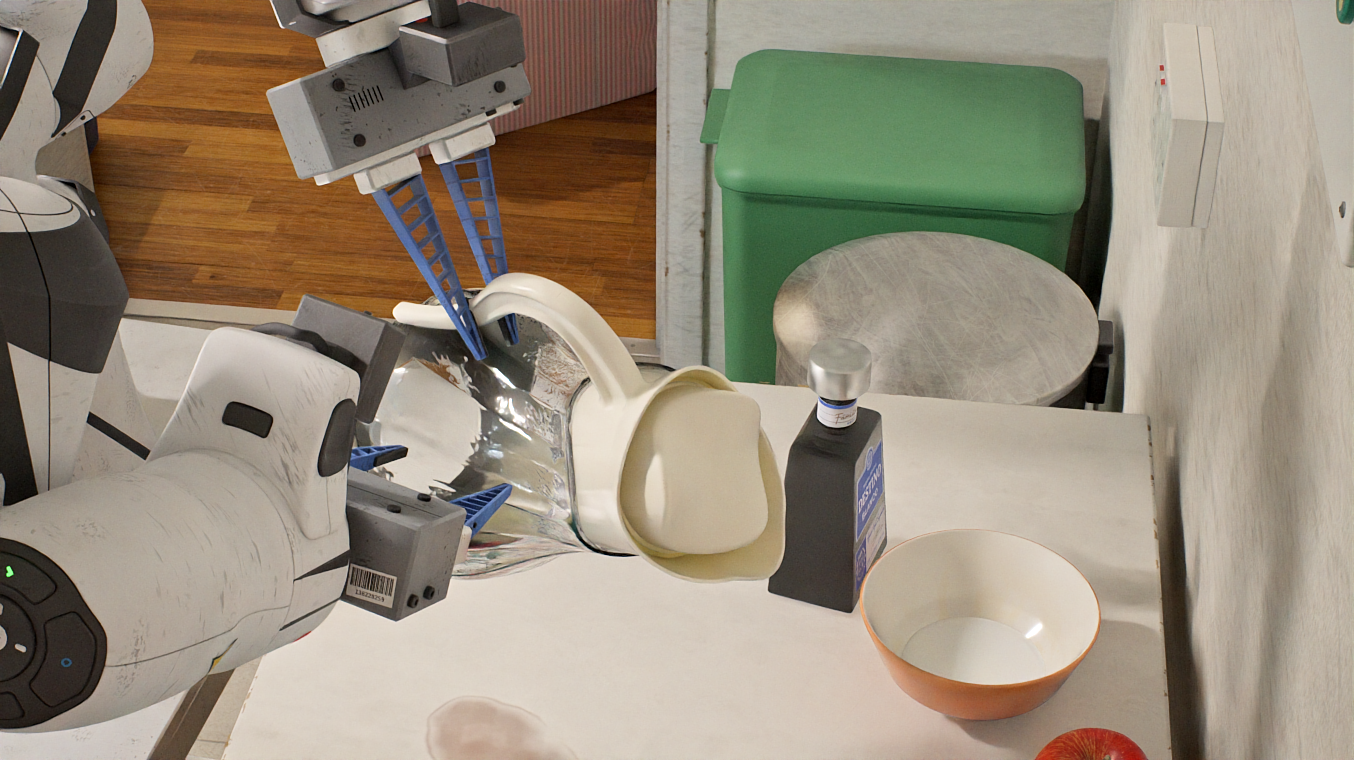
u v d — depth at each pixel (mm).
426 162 3510
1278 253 1307
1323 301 1150
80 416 881
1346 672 1017
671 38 2778
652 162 3516
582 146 3553
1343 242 1053
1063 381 2128
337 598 949
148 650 819
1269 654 1227
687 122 2837
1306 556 1140
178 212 3386
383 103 1124
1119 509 1634
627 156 3530
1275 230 1325
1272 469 1266
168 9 3919
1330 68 1125
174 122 3603
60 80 1614
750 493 1154
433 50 1068
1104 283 2509
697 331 3013
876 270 2242
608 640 1518
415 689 1478
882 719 1460
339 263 3278
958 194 2438
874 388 2109
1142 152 2187
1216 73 1649
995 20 2719
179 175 3472
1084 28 2710
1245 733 1286
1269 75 1398
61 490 842
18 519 808
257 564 887
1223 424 1477
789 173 2458
